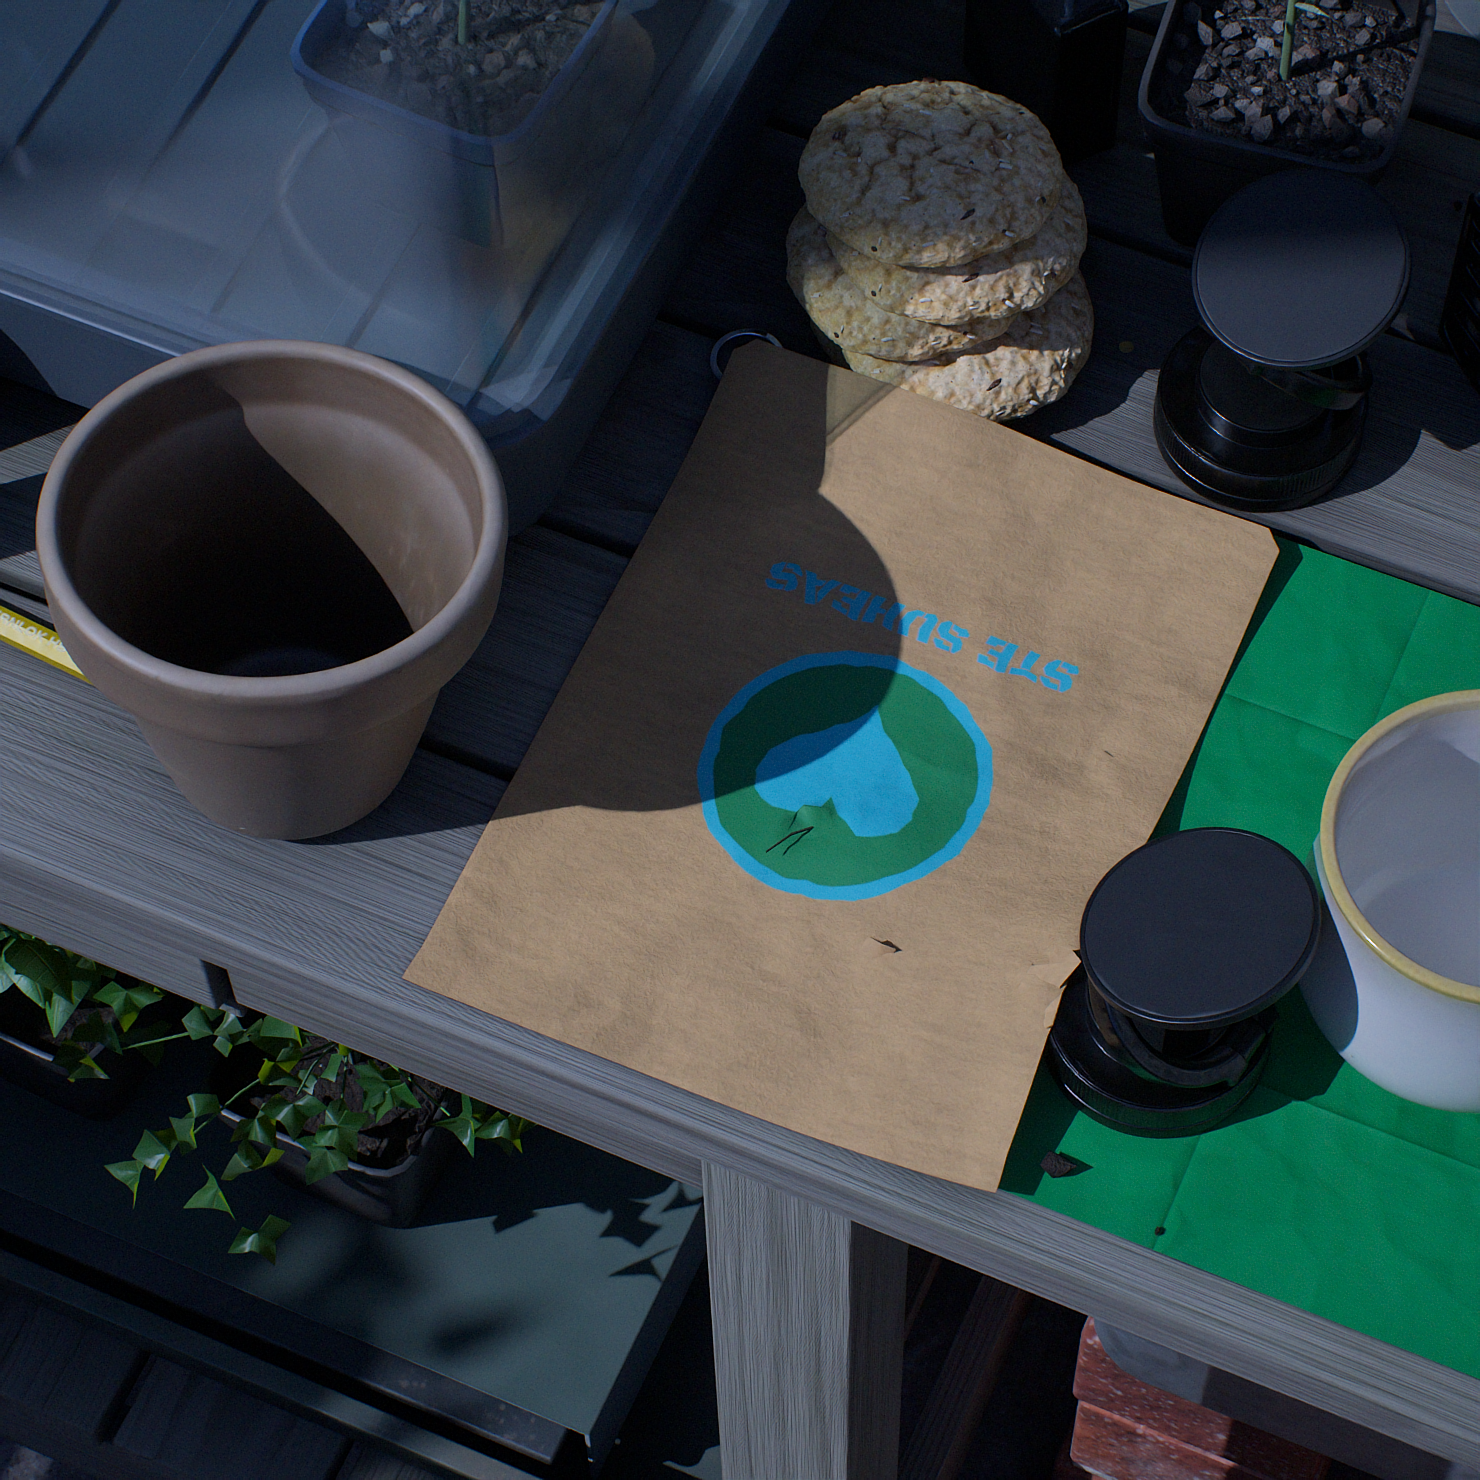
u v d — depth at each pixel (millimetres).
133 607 984
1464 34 1143
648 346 1090
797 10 1094
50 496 940
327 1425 1546
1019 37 1088
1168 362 1063
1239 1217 950
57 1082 1522
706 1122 966
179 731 926
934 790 1009
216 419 982
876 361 1059
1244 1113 964
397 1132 1474
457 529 969
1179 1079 934
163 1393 1567
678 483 1063
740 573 1048
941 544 1049
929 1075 964
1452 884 978
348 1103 1481
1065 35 1065
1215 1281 942
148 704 922
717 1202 1055
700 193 1070
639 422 1076
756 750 1019
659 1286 1524
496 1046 979
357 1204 1518
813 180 1039
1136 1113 949
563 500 1063
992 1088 956
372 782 984
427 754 1023
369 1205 1511
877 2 1153
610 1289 1524
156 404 969
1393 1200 952
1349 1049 933
